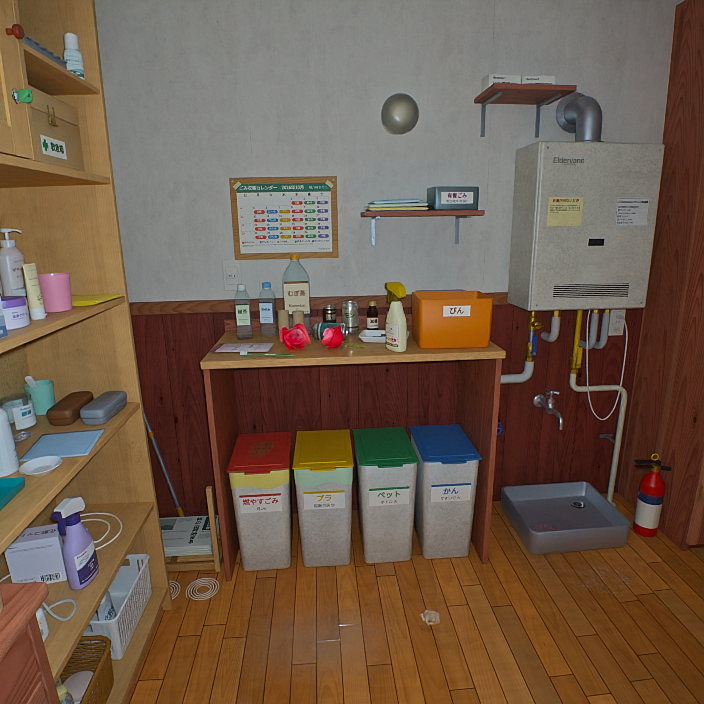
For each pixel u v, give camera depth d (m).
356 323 1.873
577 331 1.987
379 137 1.838
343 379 2.069
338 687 1.359
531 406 2.172
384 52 1.762
